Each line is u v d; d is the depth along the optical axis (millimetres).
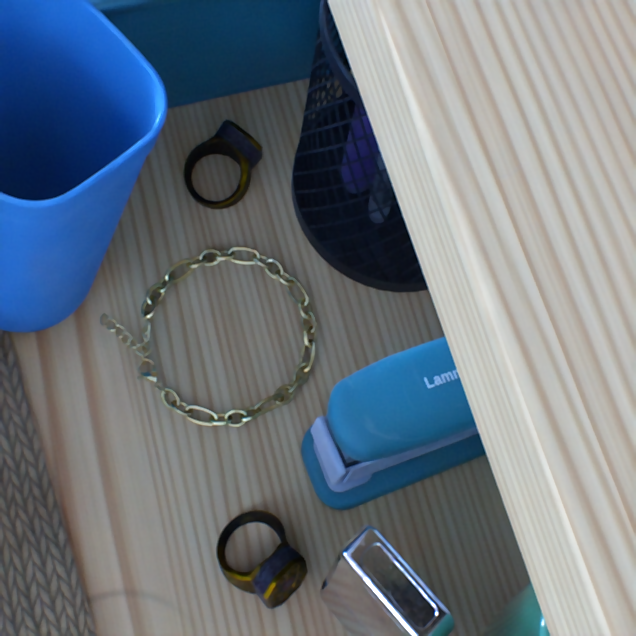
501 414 134
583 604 123
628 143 142
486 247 134
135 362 412
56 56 369
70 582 376
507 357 130
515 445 132
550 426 127
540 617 298
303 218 433
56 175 410
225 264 430
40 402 402
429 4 146
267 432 407
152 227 432
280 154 450
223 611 383
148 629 378
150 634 377
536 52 145
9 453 390
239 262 430
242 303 425
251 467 402
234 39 426
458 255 136
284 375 416
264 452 404
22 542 379
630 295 134
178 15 405
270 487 400
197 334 418
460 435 391
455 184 137
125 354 412
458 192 136
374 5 147
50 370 407
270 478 401
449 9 146
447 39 144
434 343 372
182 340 417
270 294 427
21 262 349
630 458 126
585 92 144
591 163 140
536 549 133
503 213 136
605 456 126
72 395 405
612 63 146
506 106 142
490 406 137
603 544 122
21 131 394
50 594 374
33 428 394
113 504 392
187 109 453
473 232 135
